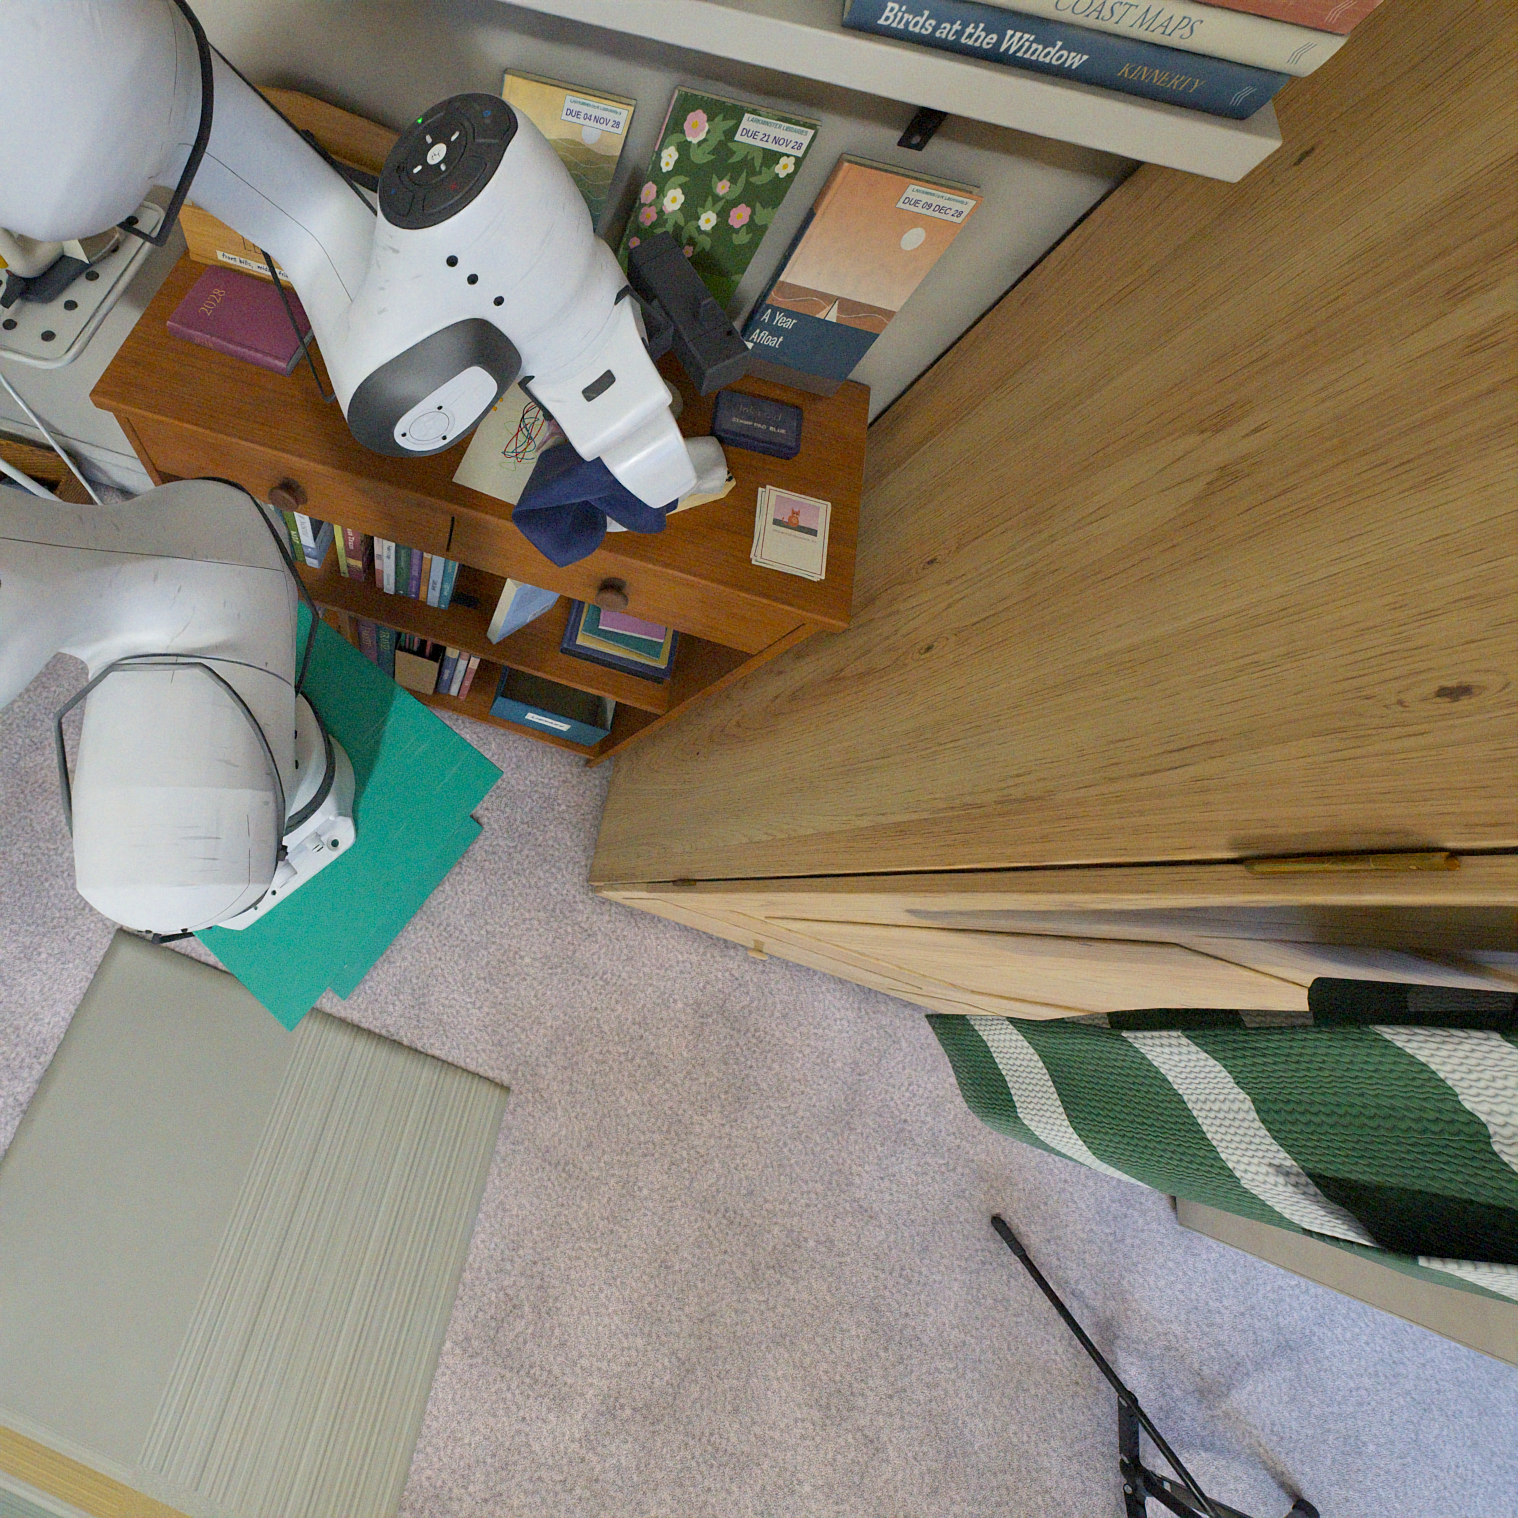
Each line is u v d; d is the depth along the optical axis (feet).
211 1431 3.256
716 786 2.860
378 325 1.096
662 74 1.805
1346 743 0.920
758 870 2.312
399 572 3.157
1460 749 0.816
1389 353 1.012
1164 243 1.480
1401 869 0.825
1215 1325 3.617
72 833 1.013
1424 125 1.062
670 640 3.224
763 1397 3.414
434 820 2.151
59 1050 3.804
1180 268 1.419
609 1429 3.340
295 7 1.933
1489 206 0.952
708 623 2.332
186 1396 3.298
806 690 2.380
